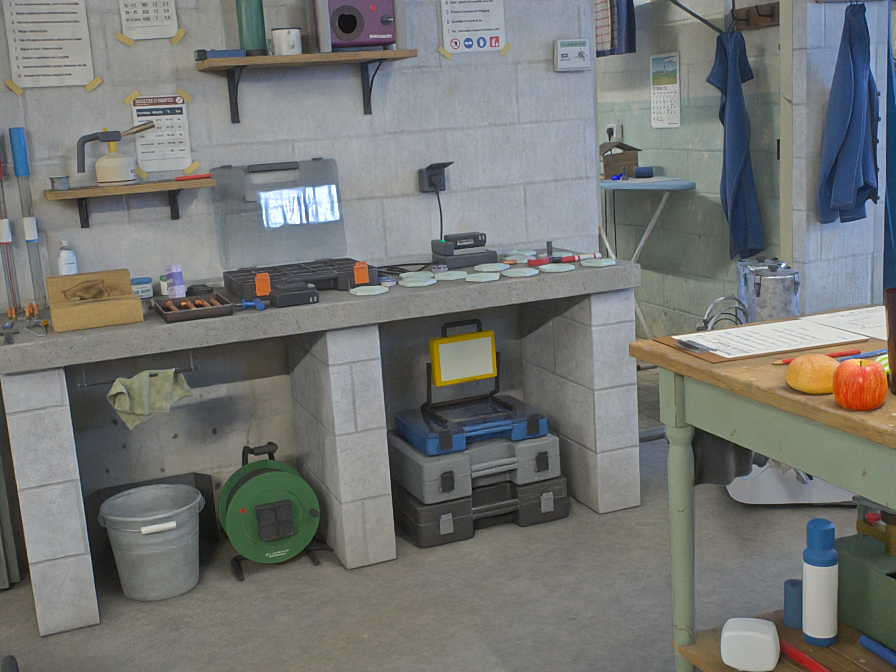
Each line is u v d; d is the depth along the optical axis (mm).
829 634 2124
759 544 3066
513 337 3723
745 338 2052
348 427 3006
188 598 2965
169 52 3157
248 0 3096
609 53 5274
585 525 3288
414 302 2973
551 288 3122
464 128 3530
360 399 3005
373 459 3050
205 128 3229
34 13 3003
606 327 3258
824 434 1698
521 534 3253
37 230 3105
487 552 3138
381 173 3453
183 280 3280
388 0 3192
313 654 2608
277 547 3084
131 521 2881
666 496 3481
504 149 3594
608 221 5951
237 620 2814
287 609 2858
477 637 2638
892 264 4438
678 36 5103
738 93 4560
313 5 3214
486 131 3560
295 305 2886
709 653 2135
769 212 4656
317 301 2908
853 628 2195
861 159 3893
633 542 3139
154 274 3244
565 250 3617
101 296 2976
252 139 3286
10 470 3187
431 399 3346
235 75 3236
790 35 4036
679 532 2124
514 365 3746
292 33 3094
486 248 3631
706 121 4983
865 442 1615
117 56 3107
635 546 3110
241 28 3120
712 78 4598
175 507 3141
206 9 3175
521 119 3601
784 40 4071
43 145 3073
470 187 3572
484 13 3485
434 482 3155
